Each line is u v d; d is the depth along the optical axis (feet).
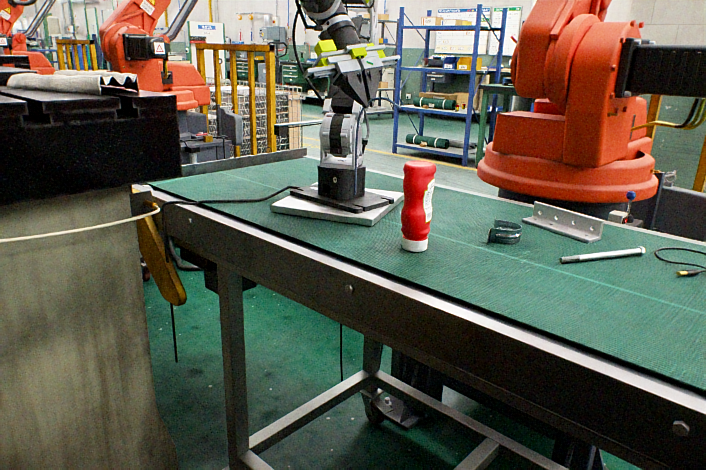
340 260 3.006
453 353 2.456
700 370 2.003
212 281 4.354
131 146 3.255
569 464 4.646
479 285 2.677
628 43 3.860
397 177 4.961
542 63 4.272
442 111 18.927
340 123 3.616
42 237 3.070
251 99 10.673
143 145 3.309
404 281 2.758
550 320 2.346
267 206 3.890
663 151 14.284
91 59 15.128
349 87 3.079
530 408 2.372
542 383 2.175
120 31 8.988
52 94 3.193
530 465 4.478
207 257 3.997
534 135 4.557
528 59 4.339
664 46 3.756
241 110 13.685
